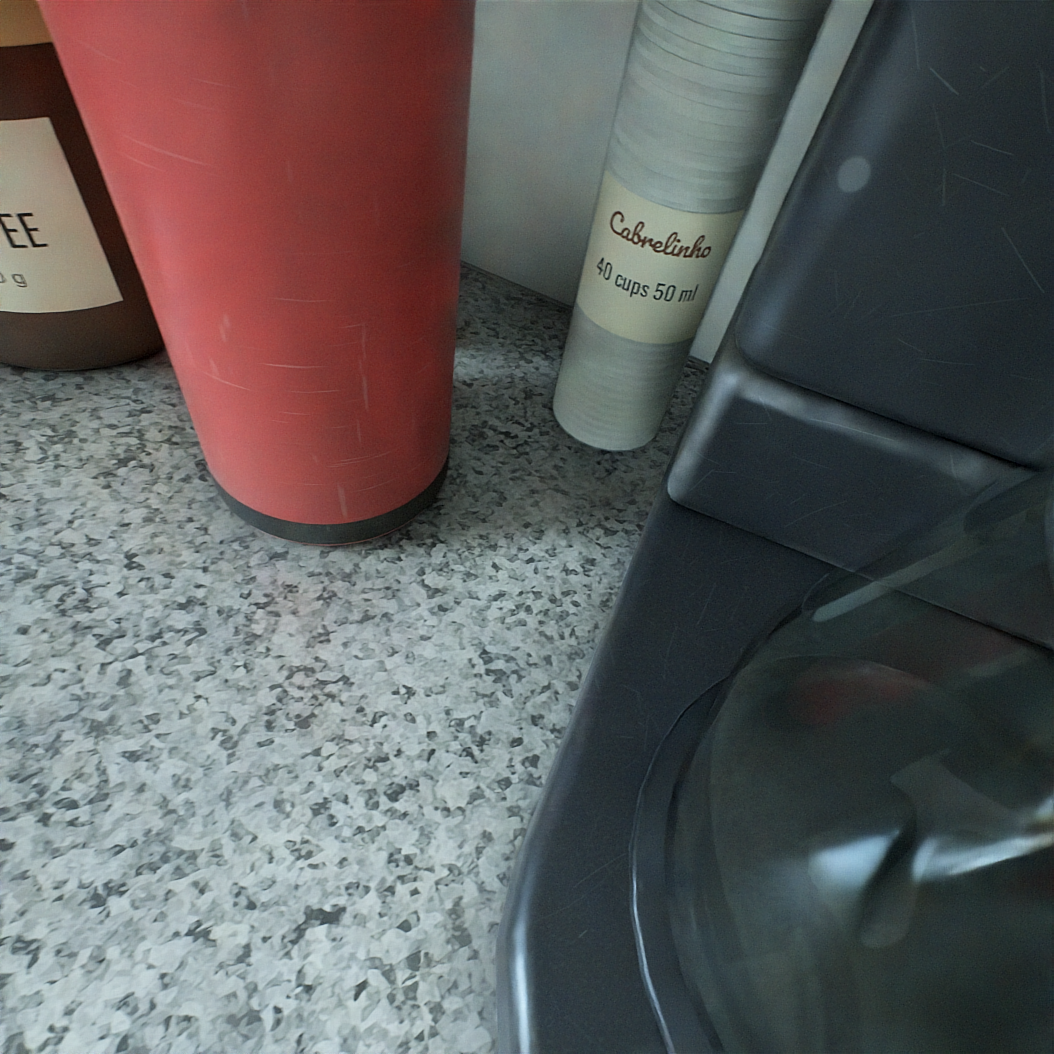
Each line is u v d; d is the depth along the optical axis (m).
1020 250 0.141
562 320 0.358
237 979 0.168
